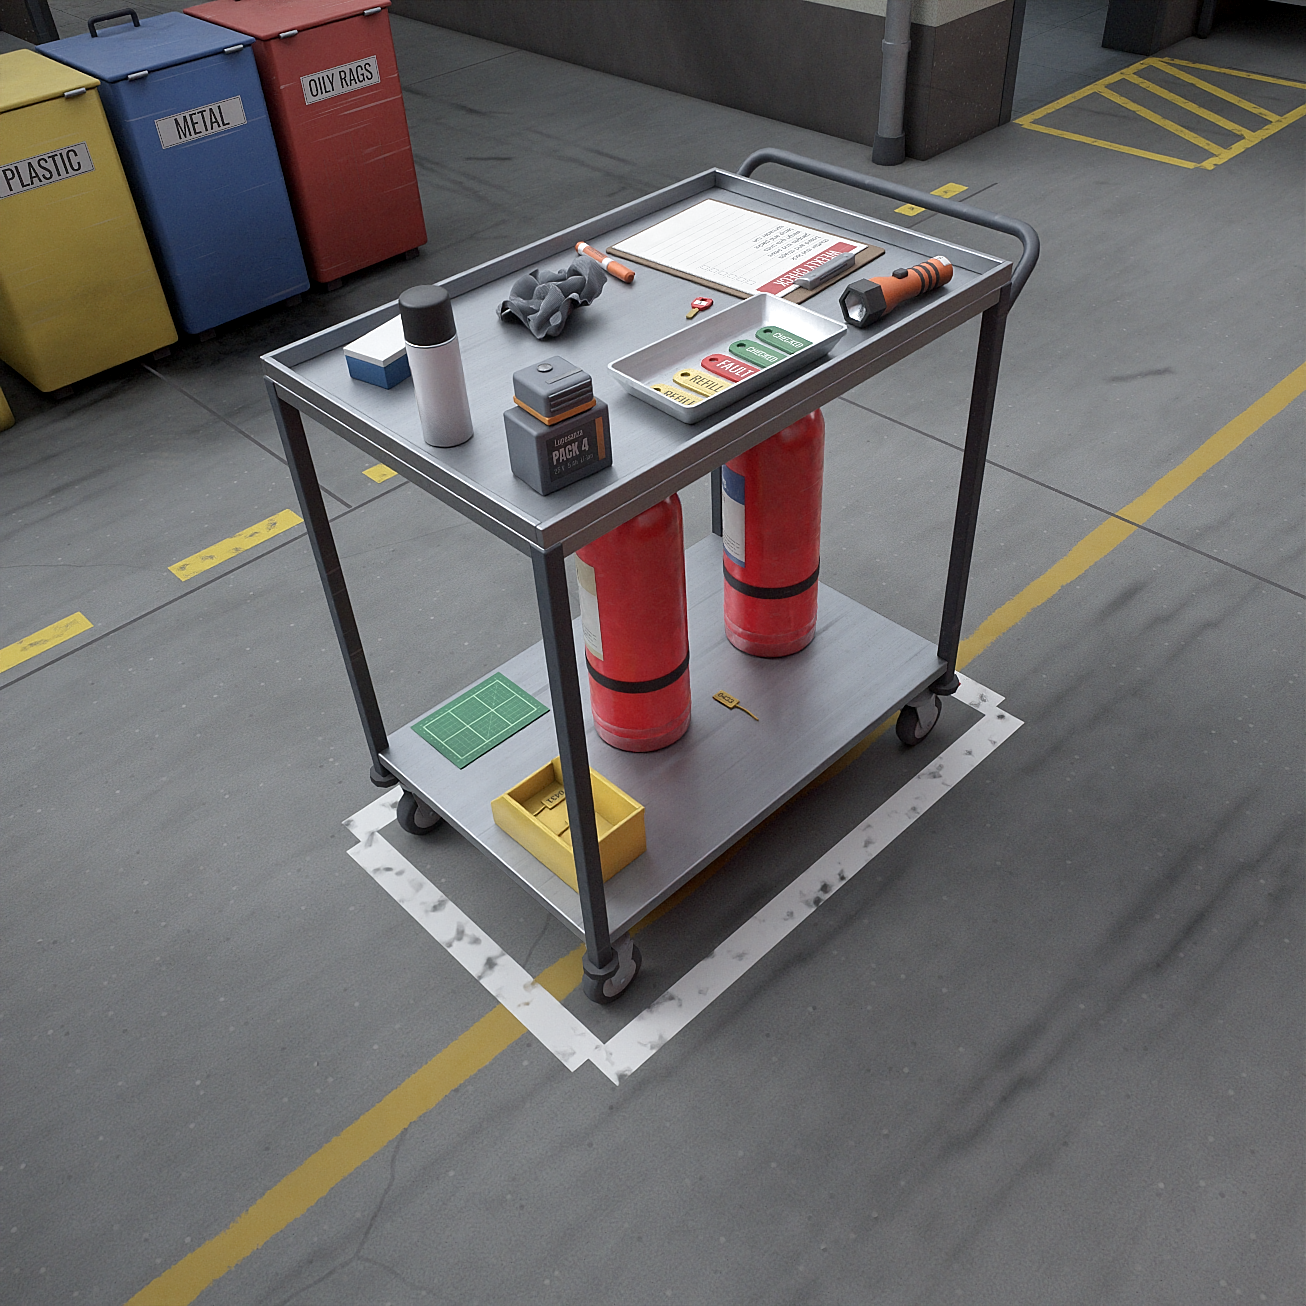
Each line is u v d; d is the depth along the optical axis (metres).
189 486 2.927
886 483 2.792
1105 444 2.866
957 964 1.841
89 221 3.096
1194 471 2.767
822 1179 1.608
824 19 4.240
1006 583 2.504
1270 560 2.517
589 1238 1.567
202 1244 1.585
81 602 2.610
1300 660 2.293
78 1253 1.585
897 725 2.137
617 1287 1.521
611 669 1.817
